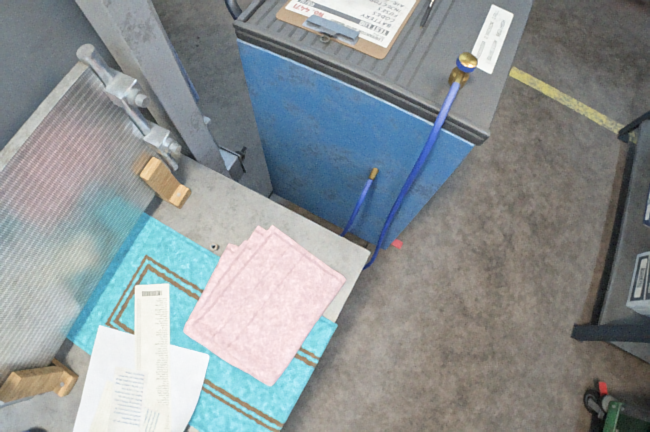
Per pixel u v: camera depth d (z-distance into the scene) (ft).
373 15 2.200
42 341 1.665
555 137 5.818
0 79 1.173
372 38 2.135
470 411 4.481
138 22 1.377
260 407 1.882
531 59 6.350
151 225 2.179
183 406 1.853
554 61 6.369
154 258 2.117
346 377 4.608
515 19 2.269
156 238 2.155
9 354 1.484
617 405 3.898
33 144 1.167
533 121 5.899
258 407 1.882
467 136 2.003
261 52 2.251
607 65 6.415
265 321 1.983
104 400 1.858
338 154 3.008
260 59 2.326
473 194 5.436
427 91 2.037
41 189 1.290
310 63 2.126
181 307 2.035
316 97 2.424
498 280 5.038
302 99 2.530
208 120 2.414
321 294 2.038
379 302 4.918
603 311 4.408
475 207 5.372
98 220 1.718
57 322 1.722
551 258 5.154
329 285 2.057
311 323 1.980
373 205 3.588
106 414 1.837
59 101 1.187
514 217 5.340
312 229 2.212
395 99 2.046
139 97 1.386
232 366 1.946
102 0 1.168
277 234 2.180
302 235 2.199
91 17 1.305
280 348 1.934
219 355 1.934
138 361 1.927
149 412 1.847
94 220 1.688
